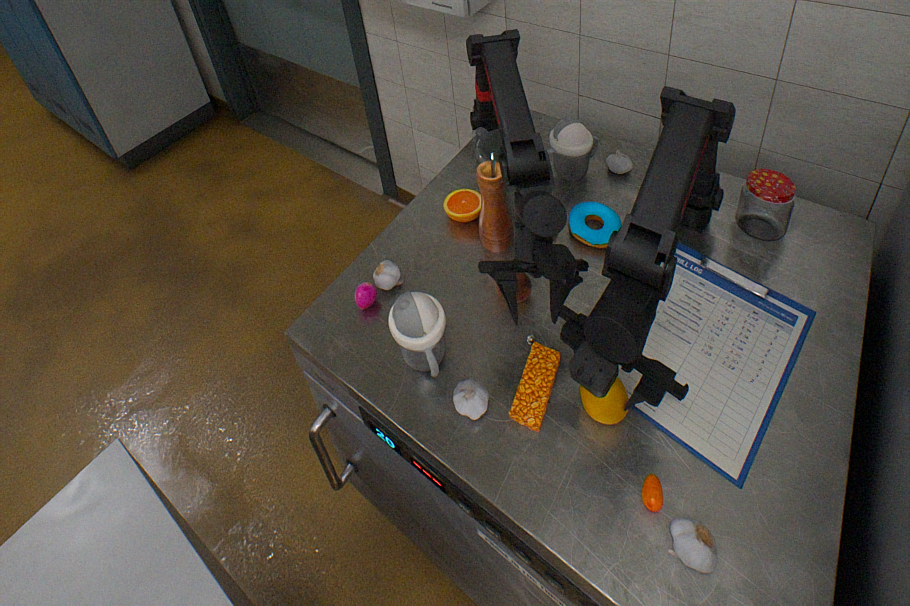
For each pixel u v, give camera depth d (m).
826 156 1.133
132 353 1.849
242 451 1.553
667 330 0.886
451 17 1.606
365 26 1.880
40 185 2.664
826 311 0.888
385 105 2.035
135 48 2.565
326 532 1.373
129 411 1.685
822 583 0.624
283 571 1.318
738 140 1.236
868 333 0.973
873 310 0.986
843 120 1.080
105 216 2.428
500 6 1.473
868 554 0.642
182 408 1.674
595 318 0.663
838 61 1.035
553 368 0.847
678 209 0.701
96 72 2.450
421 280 1.023
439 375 0.871
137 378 1.772
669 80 1.270
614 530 0.684
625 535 0.679
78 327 1.960
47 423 1.682
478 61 1.051
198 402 1.684
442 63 1.727
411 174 2.153
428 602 1.243
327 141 2.695
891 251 0.977
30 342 1.930
